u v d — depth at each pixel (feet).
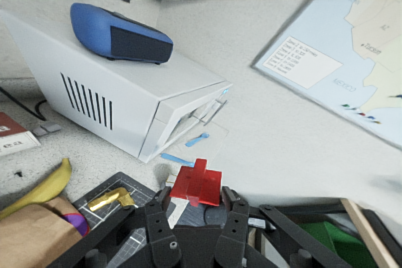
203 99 0.906
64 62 0.673
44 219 0.619
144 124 0.755
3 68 0.967
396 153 1.555
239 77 1.681
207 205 3.920
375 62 1.148
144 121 0.736
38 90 1.184
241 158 2.634
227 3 1.290
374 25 1.029
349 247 2.548
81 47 0.660
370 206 2.183
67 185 0.832
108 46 0.590
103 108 0.812
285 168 2.361
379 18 1.001
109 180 0.943
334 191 2.270
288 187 2.651
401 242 1.649
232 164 2.865
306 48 1.256
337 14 1.063
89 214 0.767
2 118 0.793
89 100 0.817
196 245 0.222
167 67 0.994
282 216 0.296
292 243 0.234
